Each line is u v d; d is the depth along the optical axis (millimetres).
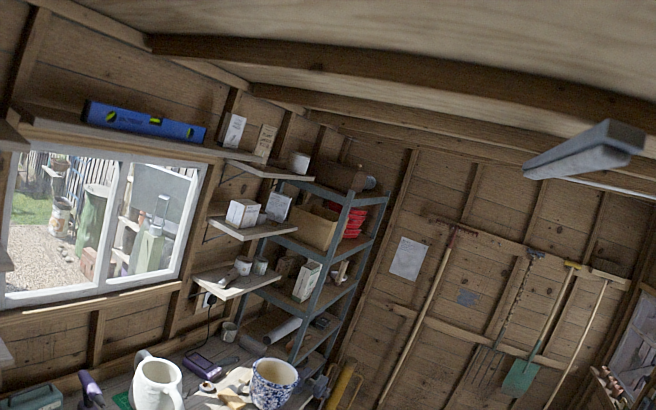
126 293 1160
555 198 2077
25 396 713
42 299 866
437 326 2207
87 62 870
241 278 1606
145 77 1064
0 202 689
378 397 2354
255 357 1646
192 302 1600
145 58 1042
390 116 1217
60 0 705
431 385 2217
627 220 1830
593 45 386
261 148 1432
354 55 712
